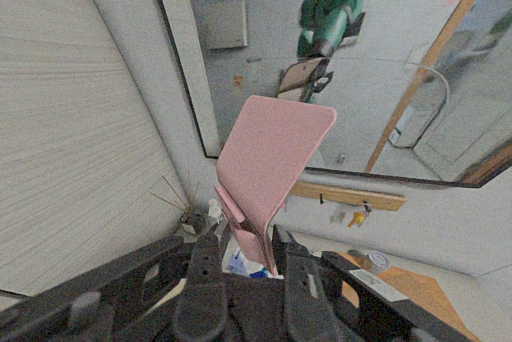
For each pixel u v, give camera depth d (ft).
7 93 0.766
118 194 1.196
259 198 0.353
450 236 1.221
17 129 0.791
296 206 1.503
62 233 0.963
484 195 0.997
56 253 0.959
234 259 1.537
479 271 1.338
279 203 0.310
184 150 1.493
